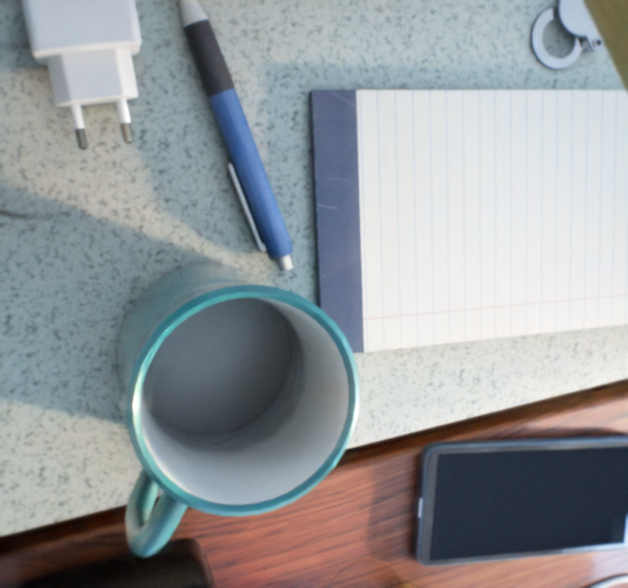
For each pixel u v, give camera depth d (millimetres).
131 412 238
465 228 361
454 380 377
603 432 433
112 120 312
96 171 313
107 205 316
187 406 331
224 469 280
